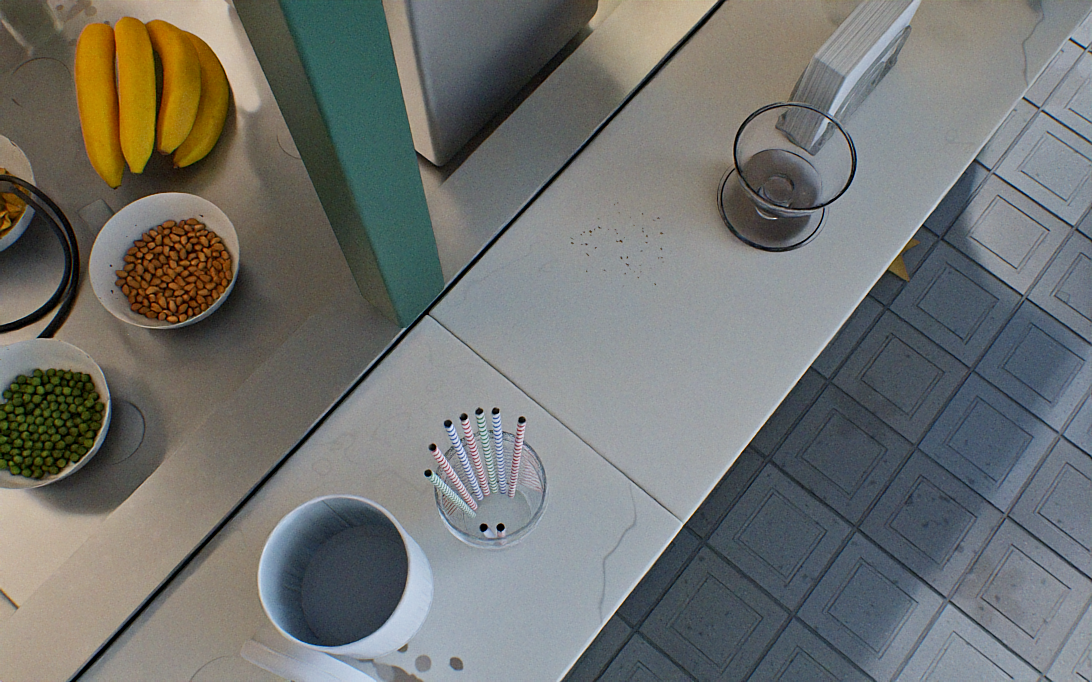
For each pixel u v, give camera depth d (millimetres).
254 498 885
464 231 962
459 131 1010
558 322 948
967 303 2019
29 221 992
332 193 708
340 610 851
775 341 948
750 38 1061
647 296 959
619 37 1041
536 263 967
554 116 1007
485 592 864
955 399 1951
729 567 1831
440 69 892
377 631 706
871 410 1939
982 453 1917
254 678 835
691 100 1033
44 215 967
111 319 989
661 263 971
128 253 990
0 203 1011
